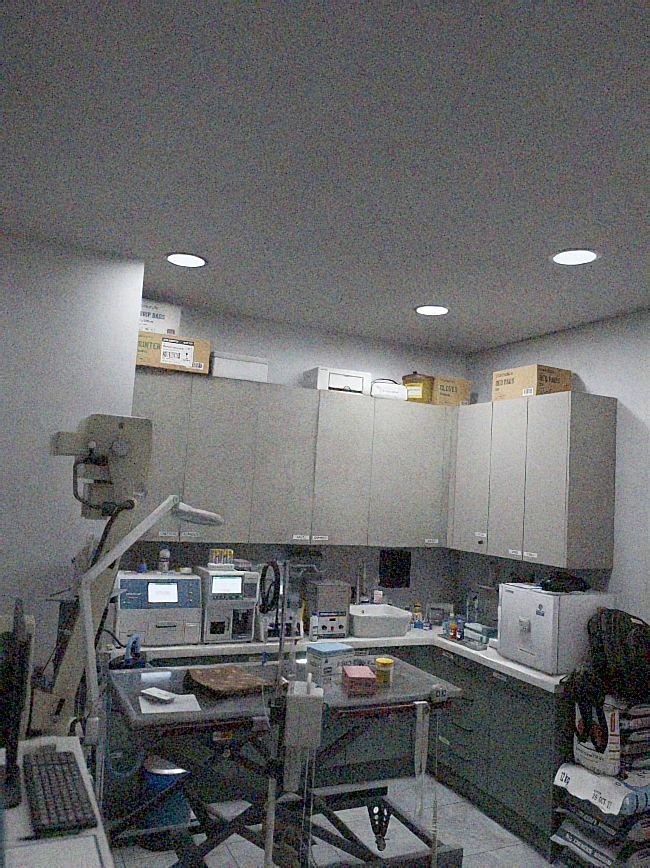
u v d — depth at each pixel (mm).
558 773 3344
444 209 2683
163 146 2313
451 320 4359
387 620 4252
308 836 2989
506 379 4384
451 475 4774
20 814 1564
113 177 2576
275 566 2274
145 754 3560
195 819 3479
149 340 3880
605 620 3502
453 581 5187
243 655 3822
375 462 4535
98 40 1768
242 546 4468
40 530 3237
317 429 4365
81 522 3320
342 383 4489
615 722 3209
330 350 4833
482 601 4908
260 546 4523
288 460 4261
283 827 2945
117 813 3539
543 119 2009
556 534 3823
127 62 1855
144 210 2876
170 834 2892
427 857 2747
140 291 3507
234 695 2639
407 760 4318
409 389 4782
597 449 3888
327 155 2307
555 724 3395
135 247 3344
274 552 4564
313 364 4769
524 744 3565
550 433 3939
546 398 3995
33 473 3237
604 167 2270
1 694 1521
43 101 2075
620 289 3530
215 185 2593
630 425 3880
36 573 3219
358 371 4924
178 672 2922
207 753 3703
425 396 4767
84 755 2357
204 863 2669
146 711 2404
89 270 3402
